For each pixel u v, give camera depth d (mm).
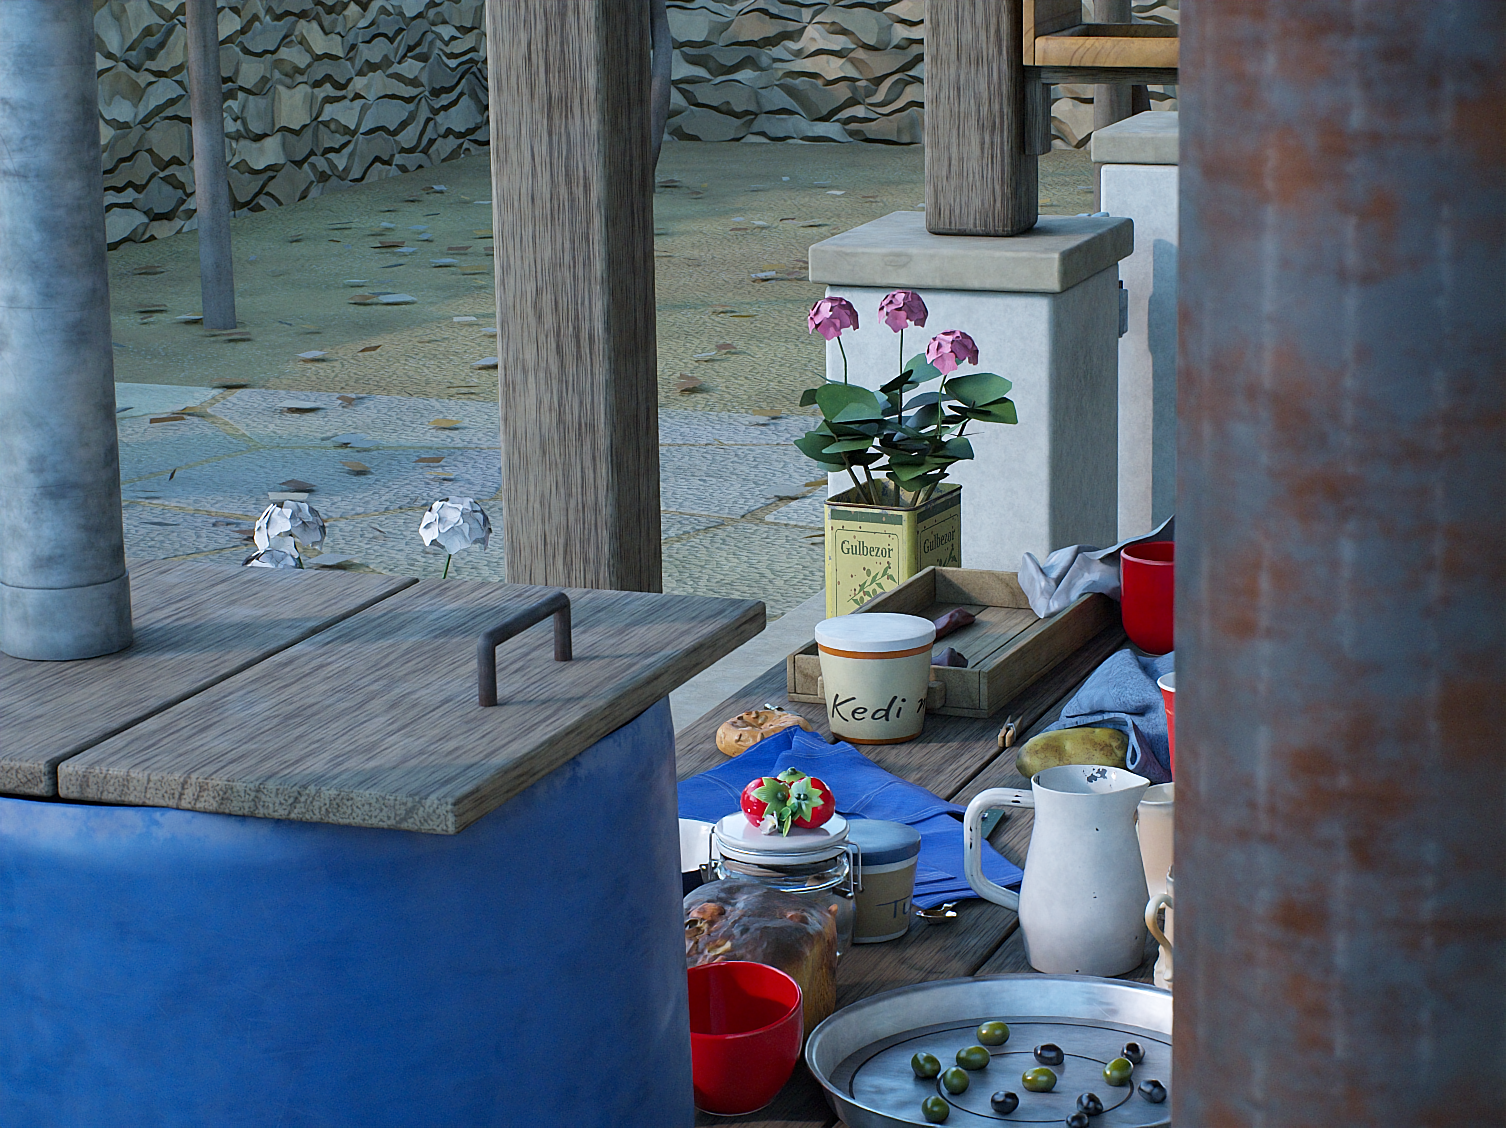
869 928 2777
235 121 13209
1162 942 2603
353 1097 1853
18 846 1836
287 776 1804
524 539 3471
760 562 7618
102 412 2027
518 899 1883
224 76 13087
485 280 11652
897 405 4309
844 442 4203
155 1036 1837
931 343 4122
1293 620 898
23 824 1834
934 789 3187
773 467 8598
